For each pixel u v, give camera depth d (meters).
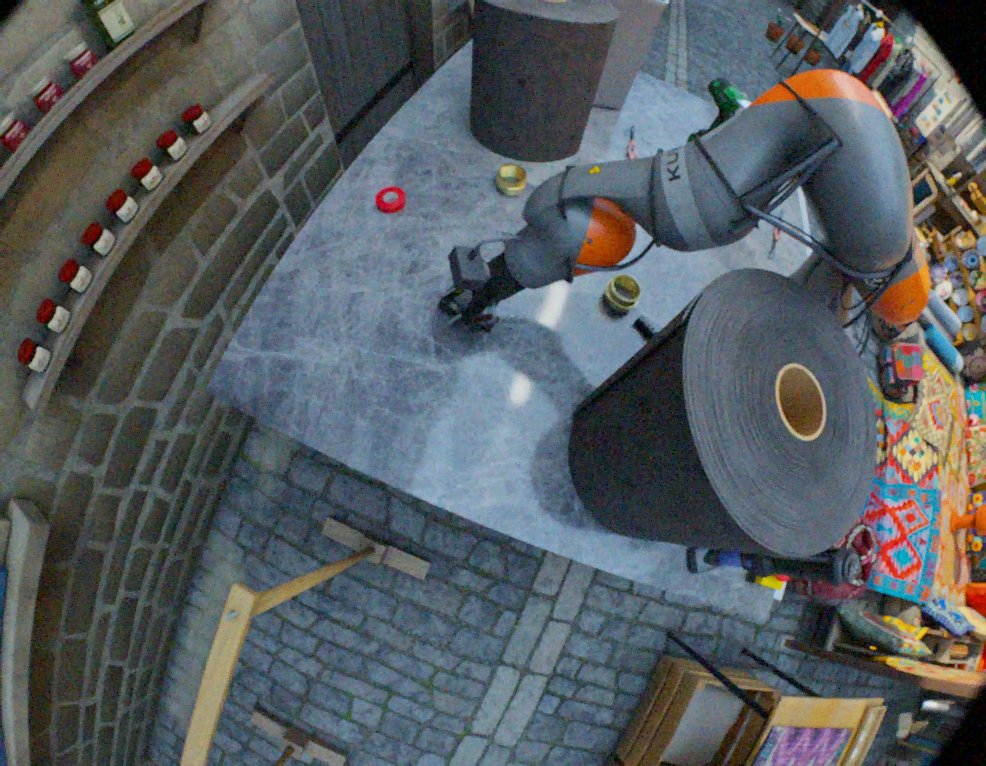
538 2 0.527
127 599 0.939
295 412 0.712
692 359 0.323
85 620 0.743
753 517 0.285
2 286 0.384
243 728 1.156
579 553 0.651
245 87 0.699
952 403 1.283
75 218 0.493
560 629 1.310
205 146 0.653
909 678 0.534
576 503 0.674
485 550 1.389
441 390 0.725
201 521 1.313
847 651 0.955
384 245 0.809
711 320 0.334
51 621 0.607
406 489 0.678
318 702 1.213
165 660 1.191
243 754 1.117
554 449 0.699
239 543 1.380
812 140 0.230
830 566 0.329
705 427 0.306
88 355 0.651
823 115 0.208
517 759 1.158
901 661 0.883
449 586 1.353
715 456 0.299
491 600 1.344
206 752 0.367
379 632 1.301
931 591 0.999
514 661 1.278
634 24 0.665
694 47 2.514
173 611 1.219
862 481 0.291
